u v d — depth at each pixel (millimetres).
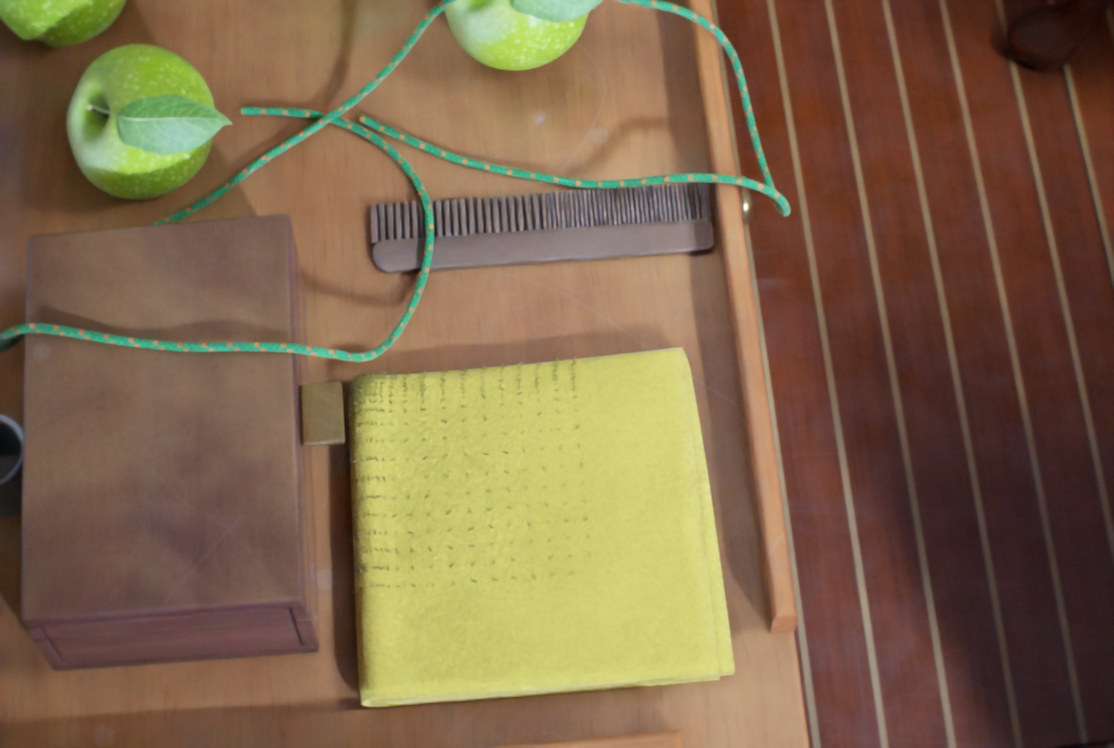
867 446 1930
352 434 1088
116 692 1042
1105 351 1969
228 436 1023
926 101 2085
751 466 1080
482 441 1087
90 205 1159
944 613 1862
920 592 1871
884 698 1830
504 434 1089
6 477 1043
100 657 1032
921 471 1919
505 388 1099
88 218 1155
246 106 1185
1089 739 1813
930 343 1973
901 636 1854
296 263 1093
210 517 1006
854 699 1830
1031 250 2014
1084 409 1944
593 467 1080
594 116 1181
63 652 1023
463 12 1150
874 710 1826
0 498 1058
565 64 1195
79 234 1070
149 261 1064
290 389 1034
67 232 1072
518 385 1100
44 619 985
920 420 1940
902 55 2107
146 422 1027
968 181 2046
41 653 1051
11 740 1032
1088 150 2061
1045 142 2065
